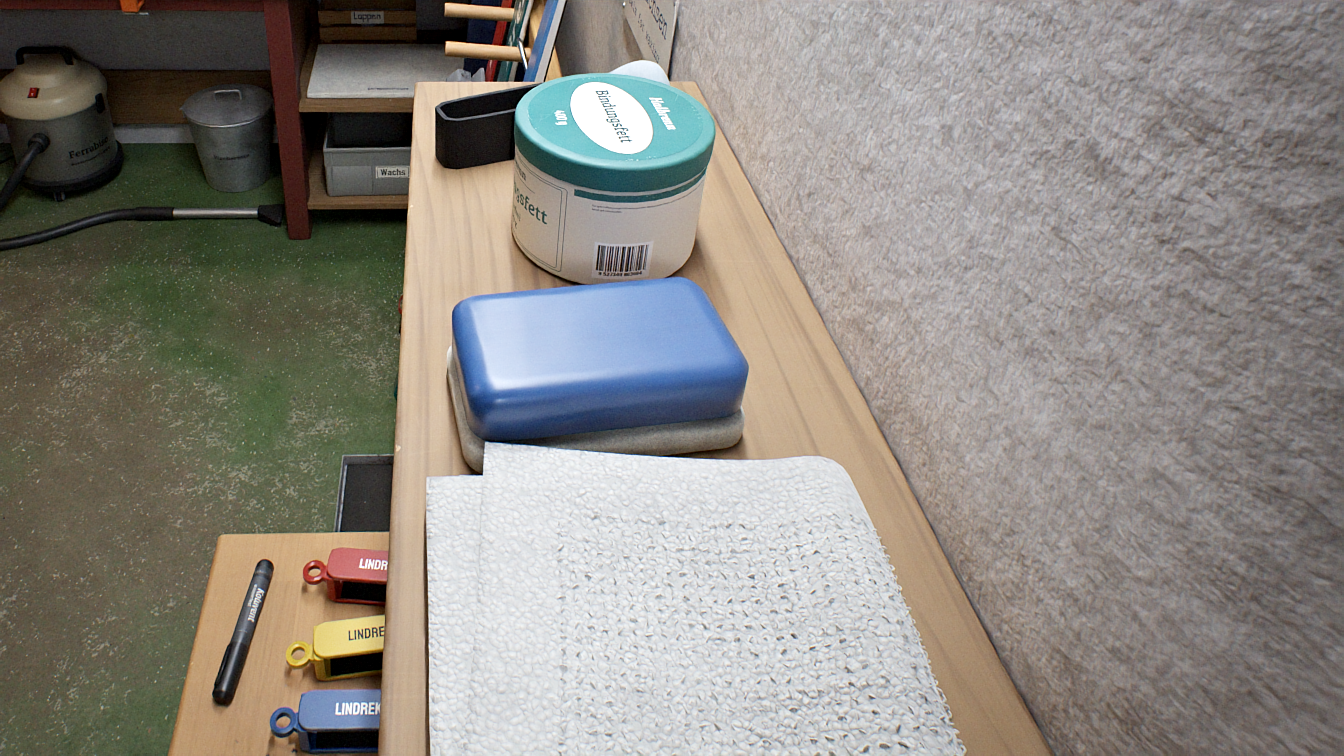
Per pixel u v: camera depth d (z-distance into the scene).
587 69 1.192
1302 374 0.212
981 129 0.329
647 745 0.271
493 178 0.565
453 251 0.502
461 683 0.289
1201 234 0.235
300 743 0.764
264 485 2.026
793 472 0.350
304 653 0.845
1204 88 0.234
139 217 2.836
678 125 0.471
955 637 0.322
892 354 0.394
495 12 1.346
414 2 2.883
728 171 0.576
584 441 0.375
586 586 0.314
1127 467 0.260
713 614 0.307
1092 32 0.273
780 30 0.520
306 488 2.020
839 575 0.309
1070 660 0.286
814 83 0.474
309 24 2.912
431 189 0.554
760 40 0.552
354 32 2.854
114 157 3.005
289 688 0.818
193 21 3.019
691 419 0.379
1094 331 0.272
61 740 1.578
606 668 0.291
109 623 1.755
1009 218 0.313
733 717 0.278
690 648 0.297
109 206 2.922
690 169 0.449
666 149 0.450
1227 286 0.228
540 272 0.487
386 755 0.287
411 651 0.315
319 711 0.763
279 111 2.547
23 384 2.273
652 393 0.367
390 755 0.287
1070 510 0.283
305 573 0.886
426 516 0.341
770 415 0.406
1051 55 0.291
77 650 1.710
